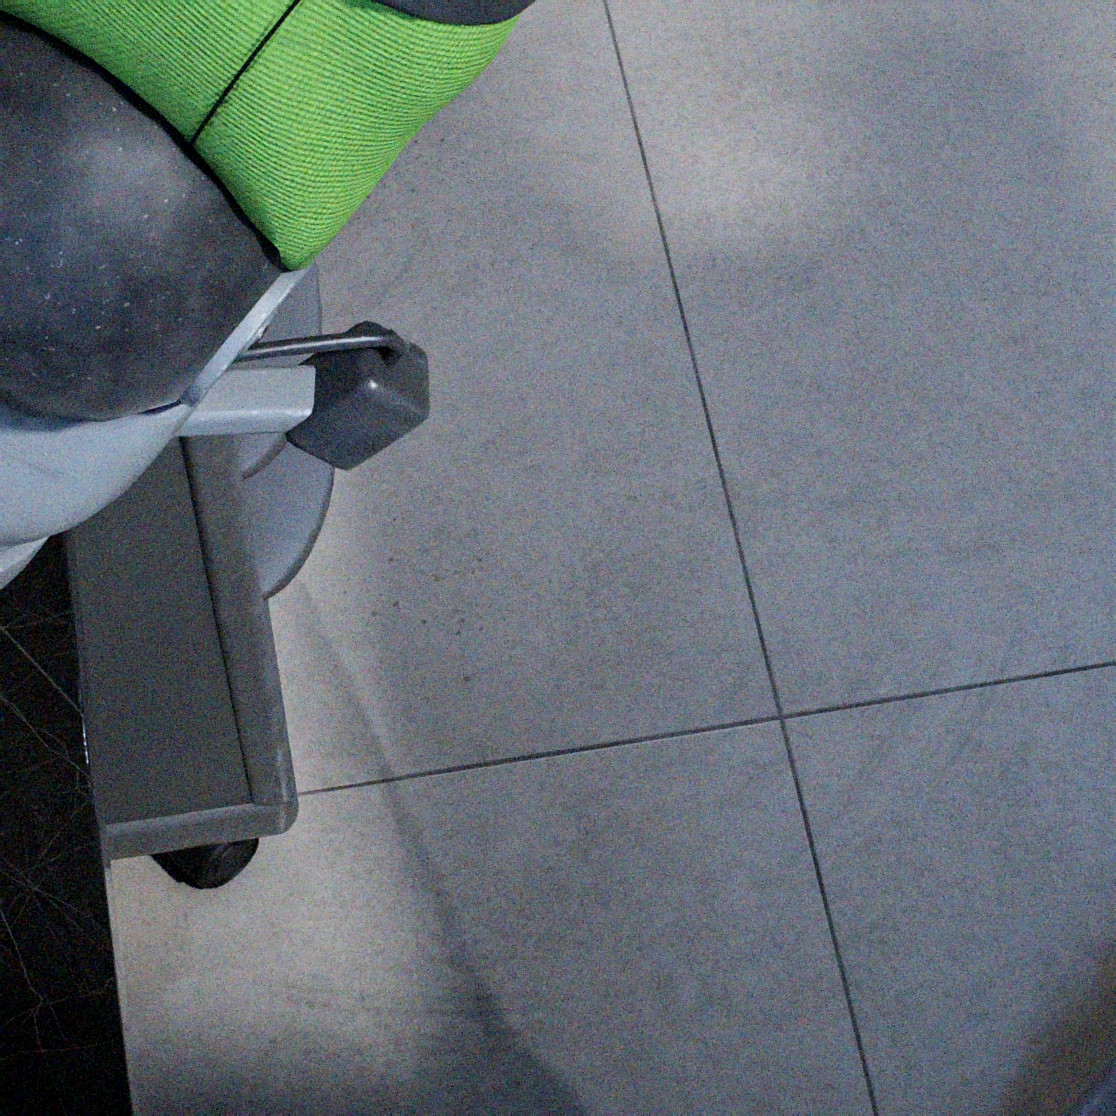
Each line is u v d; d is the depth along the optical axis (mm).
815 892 1849
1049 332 2068
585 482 2003
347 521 1987
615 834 1870
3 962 865
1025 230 2113
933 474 2007
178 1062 1790
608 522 1987
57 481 516
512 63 2191
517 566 1970
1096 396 2040
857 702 1918
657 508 1993
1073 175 2139
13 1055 850
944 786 1887
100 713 1622
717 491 2000
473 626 1946
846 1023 1804
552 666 1931
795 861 1860
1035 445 2019
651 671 1929
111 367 474
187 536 1485
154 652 1576
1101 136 2158
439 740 1903
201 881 1821
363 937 1833
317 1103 1777
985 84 2182
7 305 463
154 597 1529
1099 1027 1802
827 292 2084
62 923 871
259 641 1579
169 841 1757
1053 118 2166
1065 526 1986
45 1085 845
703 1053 1794
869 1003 1811
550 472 2007
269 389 575
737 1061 1792
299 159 453
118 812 1725
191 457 1420
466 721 1910
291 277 487
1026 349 2060
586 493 1999
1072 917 1840
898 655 1936
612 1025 1804
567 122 2162
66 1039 853
